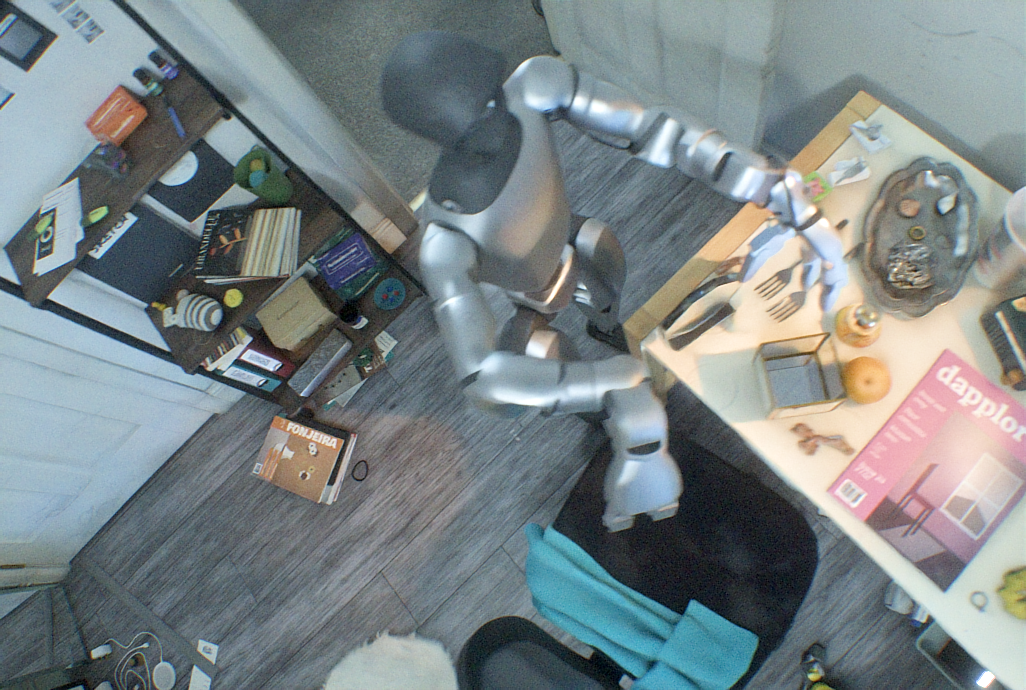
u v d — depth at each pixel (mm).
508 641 1072
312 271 1972
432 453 1912
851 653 1492
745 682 1126
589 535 1256
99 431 1827
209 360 1629
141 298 1564
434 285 773
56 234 1189
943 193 1007
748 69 1365
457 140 654
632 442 680
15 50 1037
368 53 2425
